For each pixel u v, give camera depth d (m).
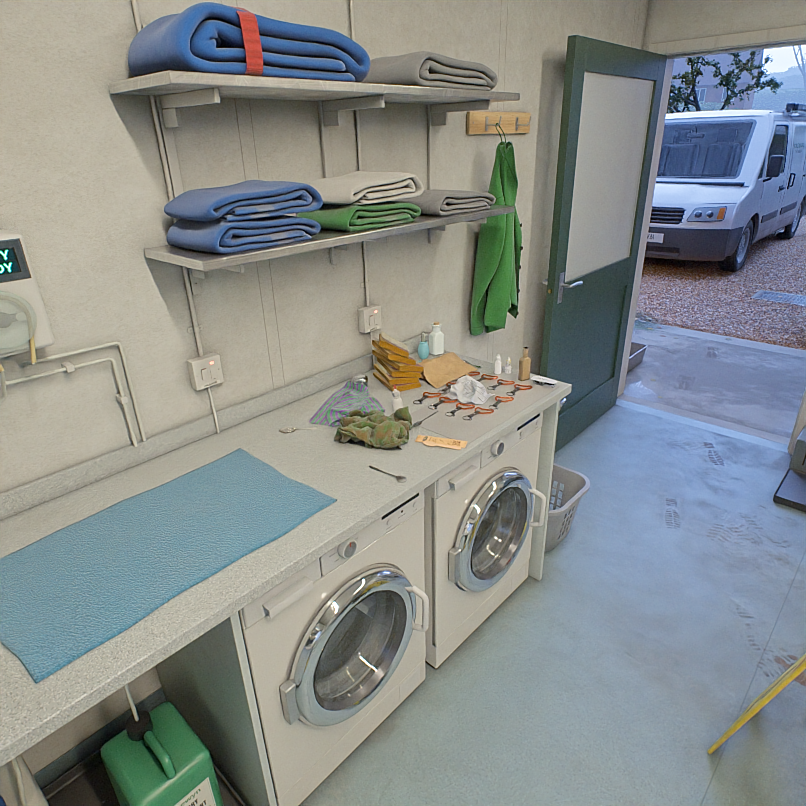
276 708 1.376
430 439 1.615
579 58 2.345
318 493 1.381
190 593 1.091
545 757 1.682
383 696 1.739
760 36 2.696
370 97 1.533
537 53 2.383
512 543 2.075
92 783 1.613
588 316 3.149
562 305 2.838
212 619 1.045
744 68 21.048
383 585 1.489
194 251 1.338
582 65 2.377
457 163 2.197
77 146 1.249
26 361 1.289
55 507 1.366
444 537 1.748
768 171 6.876
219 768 1.641
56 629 1.013
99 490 1.428
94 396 1.421
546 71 2.465
